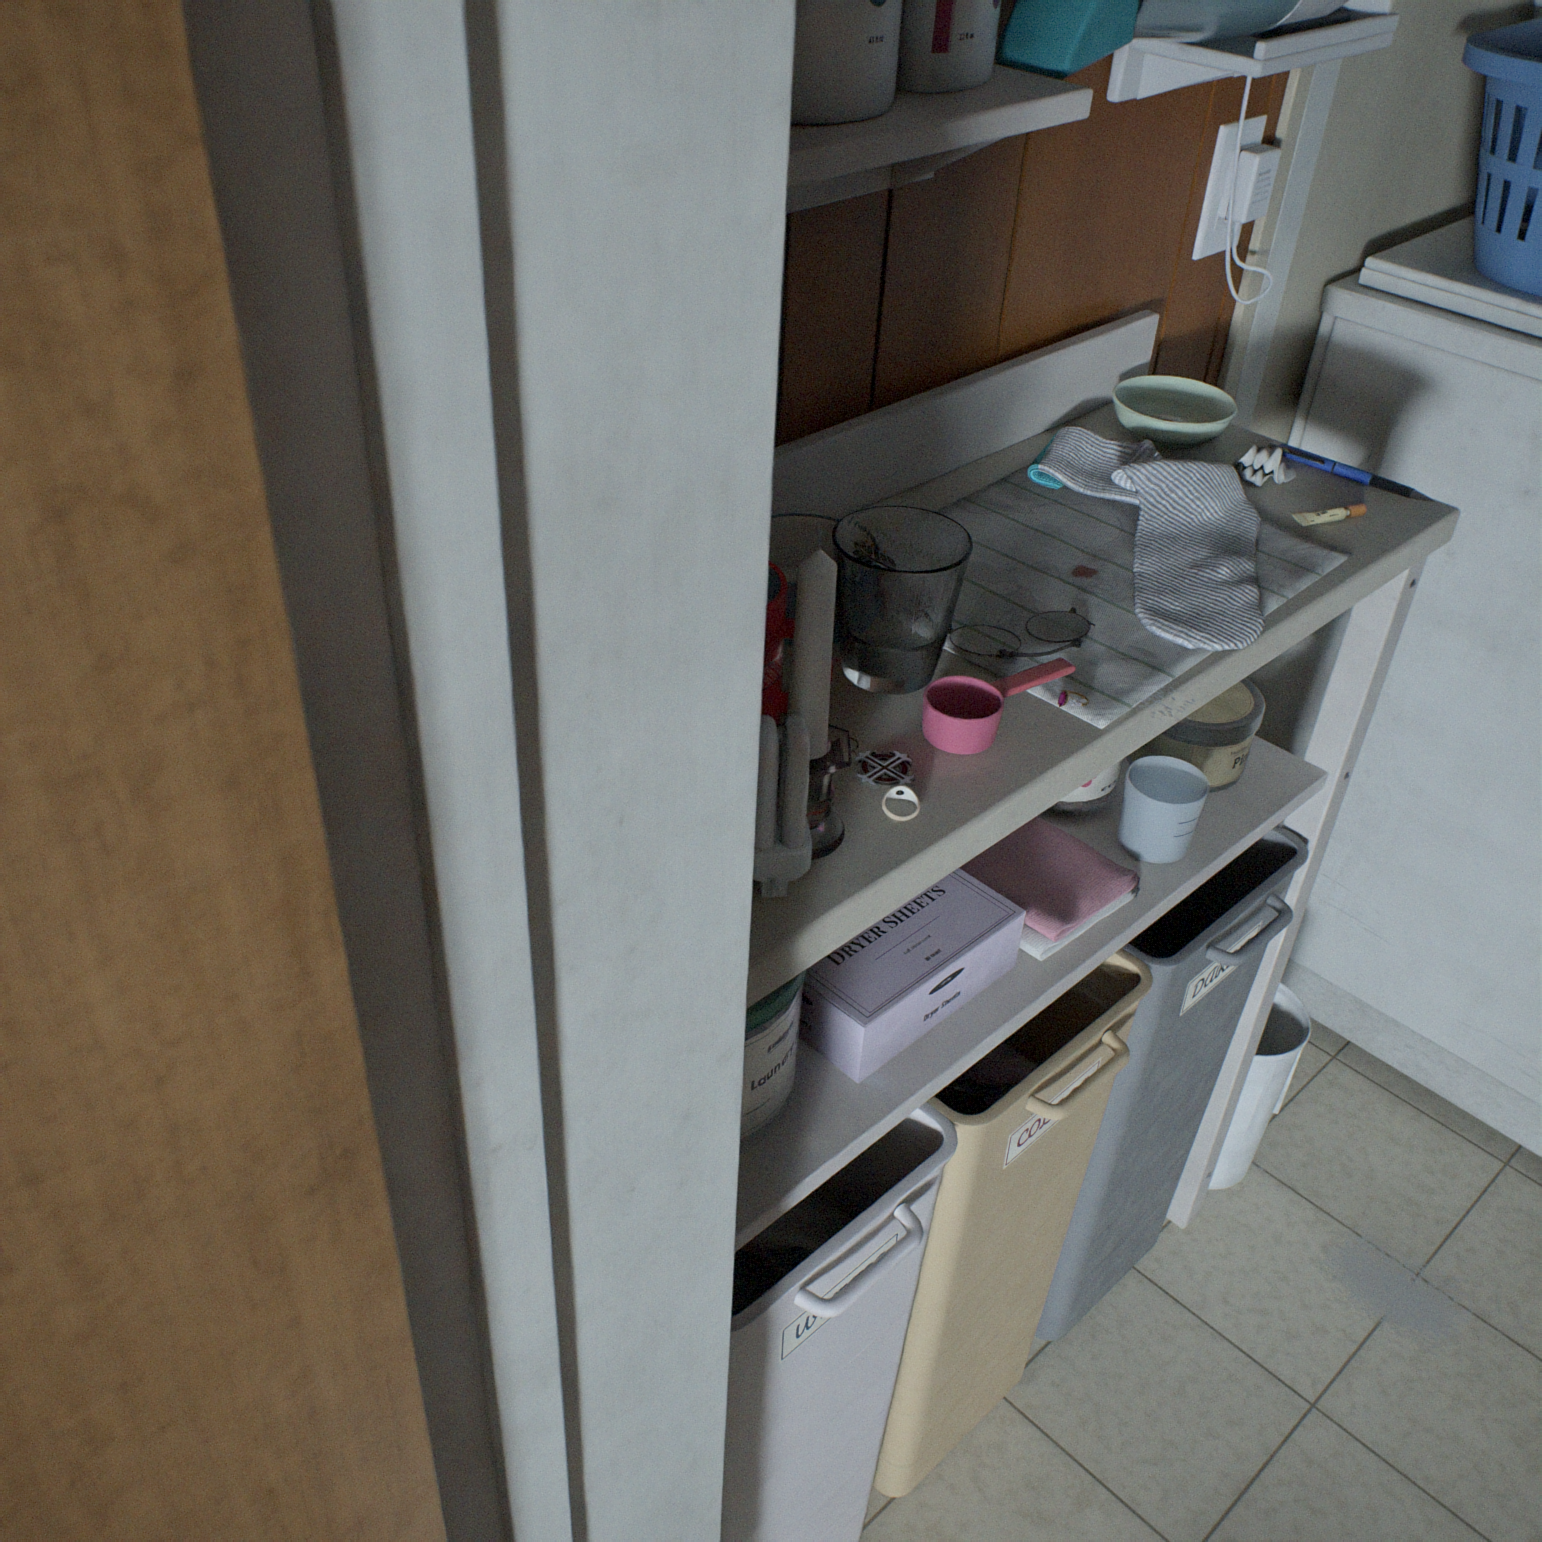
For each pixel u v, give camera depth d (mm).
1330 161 1449
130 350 273
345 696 399
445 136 332
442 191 337
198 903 343
